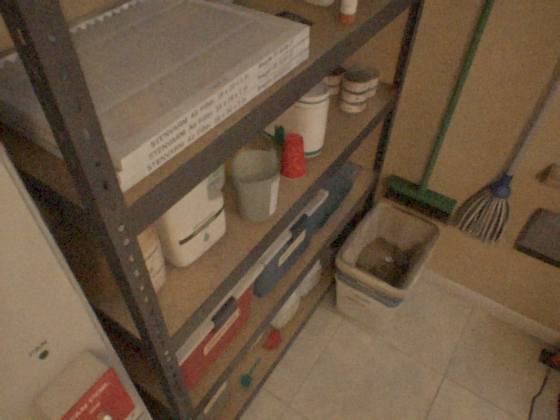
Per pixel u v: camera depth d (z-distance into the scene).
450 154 1.614
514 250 1.709
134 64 0.782
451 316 1.970
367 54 1.562
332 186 1.776
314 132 1.208
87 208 0.582
